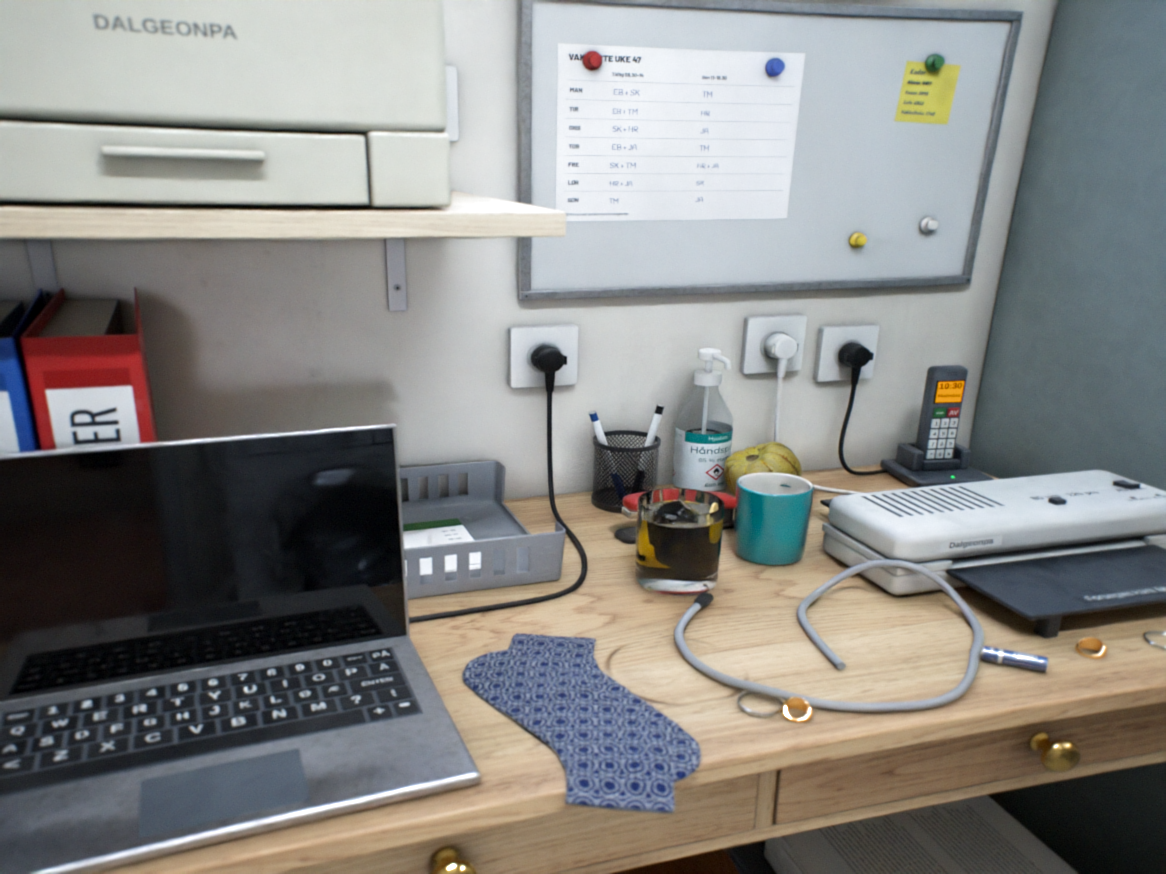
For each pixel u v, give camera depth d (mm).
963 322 1416
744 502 1075
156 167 704
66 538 779
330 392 1163
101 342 791
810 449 1409
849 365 1345
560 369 1232
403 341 1169
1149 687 866
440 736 748
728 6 1142
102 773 705
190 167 710
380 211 758
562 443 1282
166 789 688
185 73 693
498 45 1091
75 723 762
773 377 1348
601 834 781
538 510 1240
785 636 931
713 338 1299
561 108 1126
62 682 804
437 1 727
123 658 815
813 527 1200
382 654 861
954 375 1334
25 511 765
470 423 1232
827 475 1394
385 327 1157
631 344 1264
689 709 808
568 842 773
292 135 724
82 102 681
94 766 711
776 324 1307
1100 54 1232
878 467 1433
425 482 1240
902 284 1345
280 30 702
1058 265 1310
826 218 1280
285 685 812
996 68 1283
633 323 1255
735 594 1016
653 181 1189
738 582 1044
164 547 806
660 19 1128
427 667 865
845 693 838
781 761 763
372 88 733
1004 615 985
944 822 1286
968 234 1356
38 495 766
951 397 1344
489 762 736
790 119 1218
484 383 1219
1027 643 931
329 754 725
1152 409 1206
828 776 838
